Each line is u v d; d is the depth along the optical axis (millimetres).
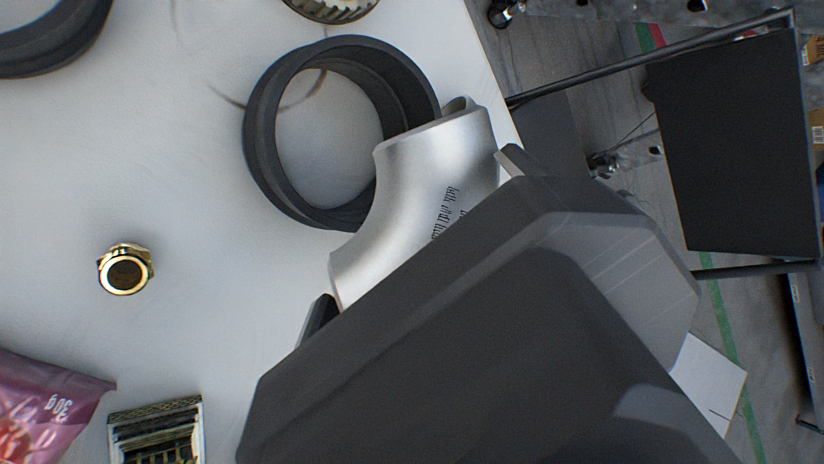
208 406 342
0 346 277
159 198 310
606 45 1581
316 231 368
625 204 95
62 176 282
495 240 94
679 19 997
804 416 2810
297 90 348
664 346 103
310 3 326
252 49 329
